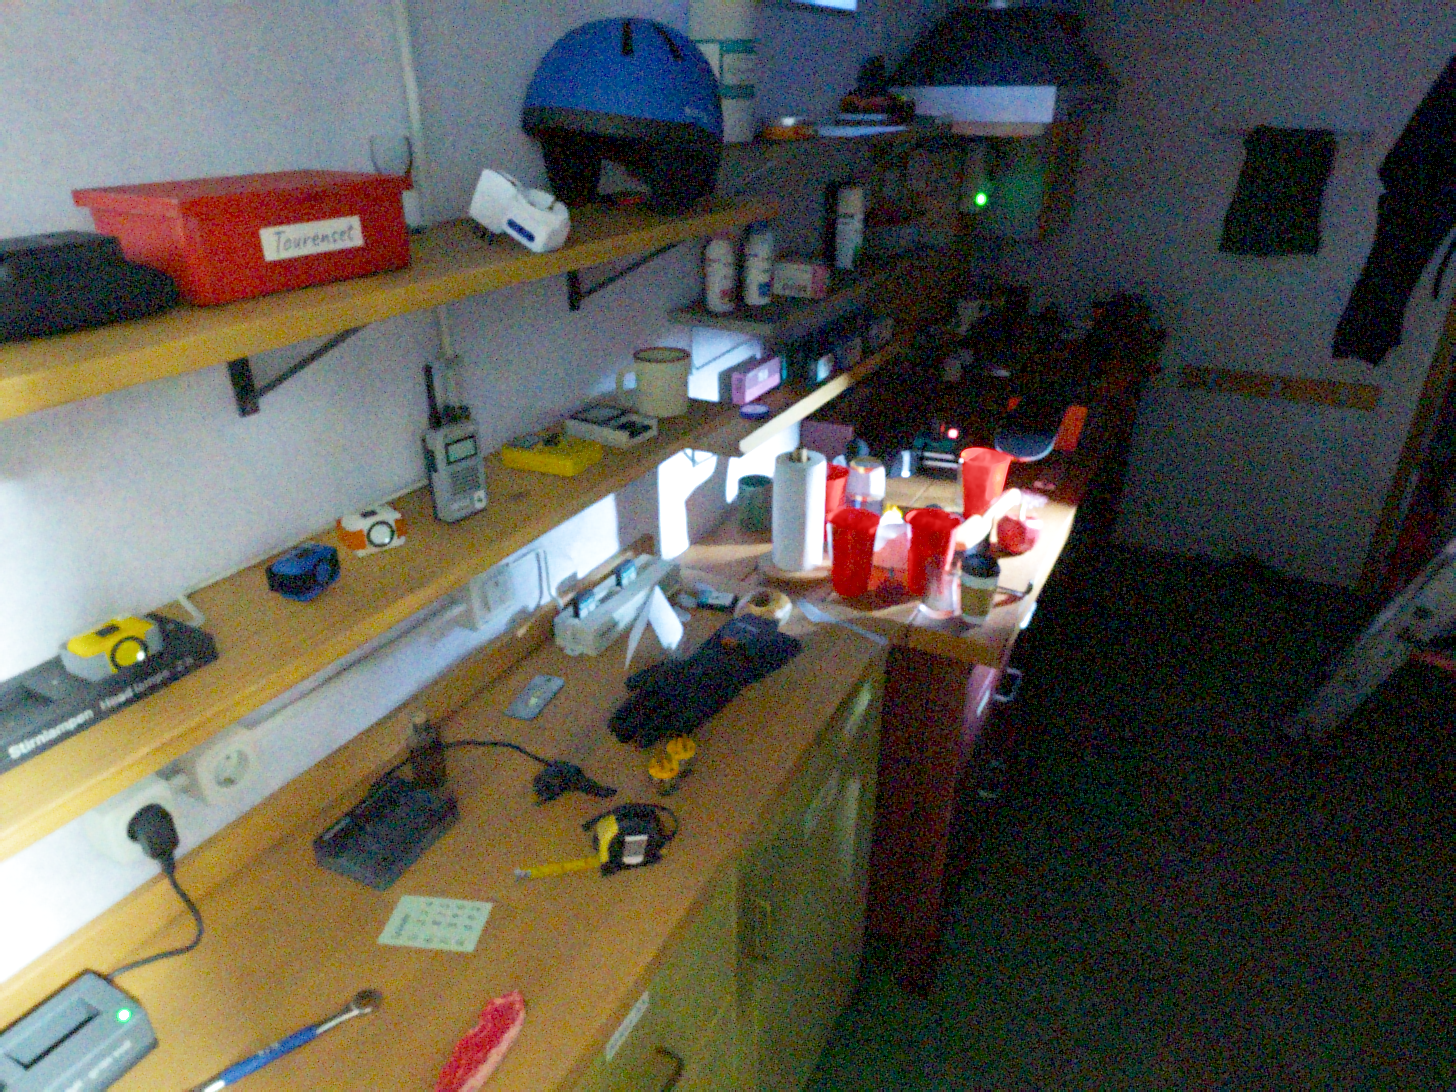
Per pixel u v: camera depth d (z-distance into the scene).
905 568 1.743
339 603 0.911
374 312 0.740
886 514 1.872
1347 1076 1.771
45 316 0.596
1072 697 2.860
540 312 1.313
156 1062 0.833
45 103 0.742
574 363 1.405
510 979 0.908
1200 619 3.267
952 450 2.194
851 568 1.624
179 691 0.781
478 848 1.063
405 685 1.232
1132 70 3.156
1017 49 2.168
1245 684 2.916
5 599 0.790
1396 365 3.128
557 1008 0.879
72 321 0.610
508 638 1.371
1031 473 2.169
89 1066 0.784
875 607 1.623
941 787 1.692
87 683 0.746
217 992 0.896
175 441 0.891
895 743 1.730
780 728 1.256
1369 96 2.893
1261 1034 1.850
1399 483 3.216
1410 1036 1.844
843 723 1.399
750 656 1.349
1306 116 2.985
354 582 0.949
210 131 0.860
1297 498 3.425
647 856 1.027
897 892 1.873
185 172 0.848
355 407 1.068
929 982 1.910
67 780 0.682
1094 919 2.105
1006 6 2.361
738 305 1.633
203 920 0.974
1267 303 3.233
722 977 1.167
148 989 0.900
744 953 1.221
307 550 0.917
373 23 0.985
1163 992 1.936
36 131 0.740
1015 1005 1.911
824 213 2.082
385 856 1.001
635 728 1.226
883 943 2.050
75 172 0.770
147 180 0.820
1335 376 3.222
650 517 1.693
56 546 0.817
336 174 0.818
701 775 1.172
